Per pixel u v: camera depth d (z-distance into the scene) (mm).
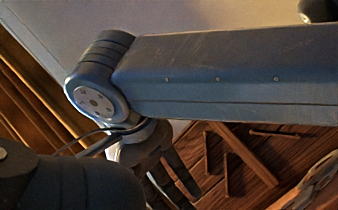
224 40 462
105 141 570
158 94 487
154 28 1128
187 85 459
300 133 783
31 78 1084
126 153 605
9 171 89
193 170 894
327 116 416
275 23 1004
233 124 833
